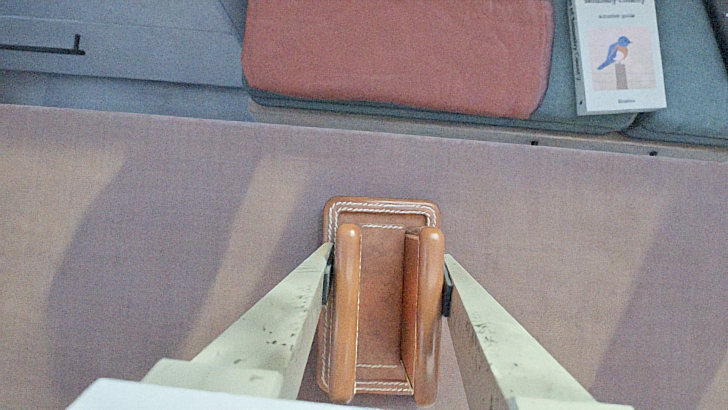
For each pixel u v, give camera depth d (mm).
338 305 157
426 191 220
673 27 553
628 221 224
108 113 214
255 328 109
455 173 221
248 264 214
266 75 504
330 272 164
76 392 207
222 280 213
